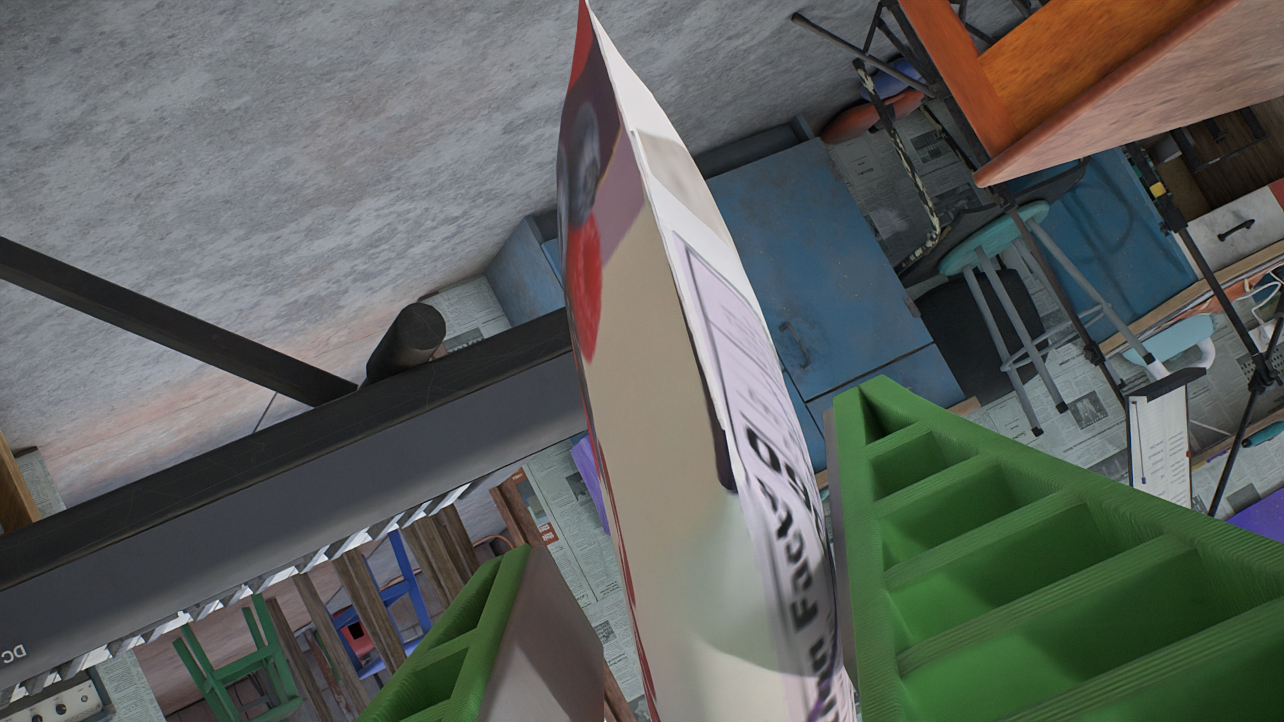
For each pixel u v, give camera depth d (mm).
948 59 1966
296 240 3496
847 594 102
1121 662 88
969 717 89
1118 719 77
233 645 8037
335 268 3777
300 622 8425
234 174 3038
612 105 118
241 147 2948
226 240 3306
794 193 4375
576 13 3139
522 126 3542
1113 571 87
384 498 1364
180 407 4151
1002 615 89
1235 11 1762
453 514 5904
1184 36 1773
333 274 3808
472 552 5896
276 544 1323
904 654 90
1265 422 4830
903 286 4580
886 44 4303
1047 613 87
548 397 1438
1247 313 5167
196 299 3522
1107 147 2136
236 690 9245
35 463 3857
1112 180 4657
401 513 1548
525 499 4212
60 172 2696
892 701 86
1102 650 88
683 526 102
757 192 4339
